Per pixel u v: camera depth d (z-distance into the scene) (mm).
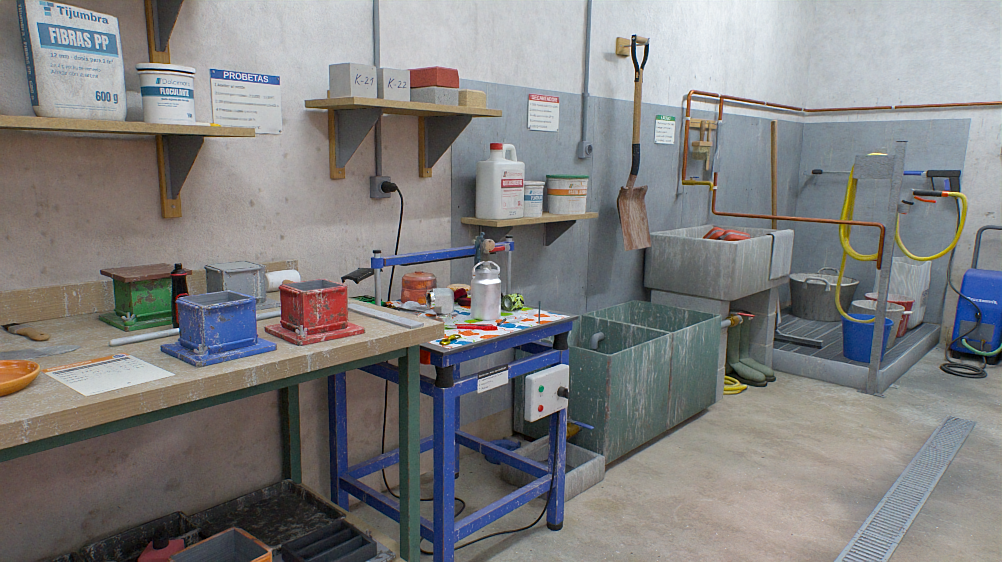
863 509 2491
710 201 4240
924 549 2247
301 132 2106
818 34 5099
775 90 4757
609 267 3490
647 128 3581
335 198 2227
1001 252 4508
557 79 2987
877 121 4897
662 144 3717
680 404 3126
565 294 3237
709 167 4167
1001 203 4477
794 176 5235
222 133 1659
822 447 3017
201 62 1859
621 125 3397
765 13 4464
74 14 1480
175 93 1623
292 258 2140
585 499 2516
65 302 1661
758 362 3981
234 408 2064
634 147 3309
